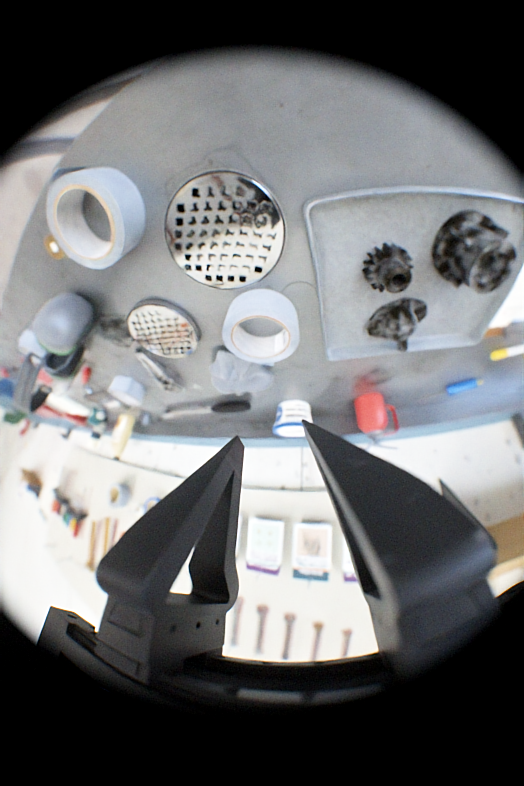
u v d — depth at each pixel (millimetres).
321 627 247
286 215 152
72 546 588
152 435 823
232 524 65
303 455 562
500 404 349
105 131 64
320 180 117
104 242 168
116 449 721
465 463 346
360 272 191
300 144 92
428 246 140
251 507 502
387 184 104
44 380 555
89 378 481
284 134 86
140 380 491
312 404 520
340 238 161
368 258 174
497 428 334
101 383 540
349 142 82
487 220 80
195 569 52
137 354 358
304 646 226
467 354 266
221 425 718
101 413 782
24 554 664
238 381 359
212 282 218
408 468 419
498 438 320
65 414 925
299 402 504
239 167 114
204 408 574
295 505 466
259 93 55
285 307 227
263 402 535
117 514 627
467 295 169
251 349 297
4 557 707
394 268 145
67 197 95
